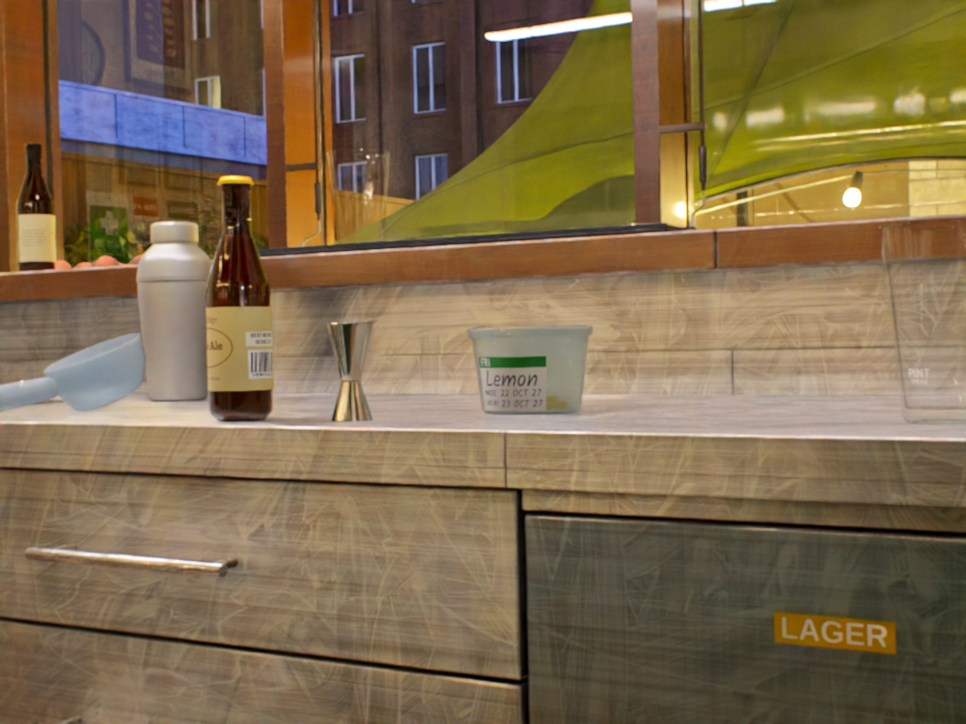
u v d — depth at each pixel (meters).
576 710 1.041
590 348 1.605
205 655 1.221
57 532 1.312
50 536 1.317
